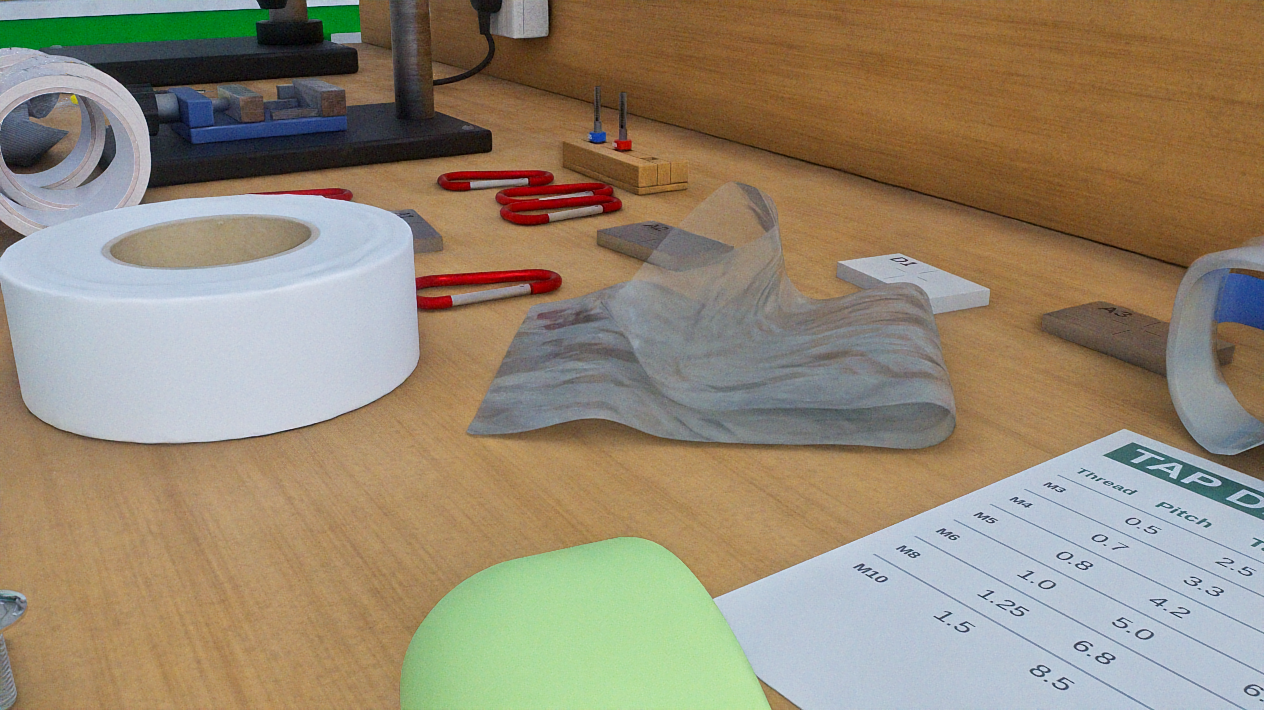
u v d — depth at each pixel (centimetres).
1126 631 30.2
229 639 29.7
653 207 74.4
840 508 36.7
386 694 27.7
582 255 63.7
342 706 27.2
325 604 31.3
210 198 52.3
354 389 43.1
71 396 40.5
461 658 13.3
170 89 88.7
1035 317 54.5
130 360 39.3
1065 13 66.2
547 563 14.6
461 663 13.3
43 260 42.9
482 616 13.7
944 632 30.2
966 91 73.7
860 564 33.4
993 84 71.7
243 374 40.2
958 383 46.6
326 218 48.8
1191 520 35.9
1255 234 58.7
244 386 40.3
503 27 119.0
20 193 68.4
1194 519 35.9
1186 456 40.2
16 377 46.4
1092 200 67.0
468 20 137.2
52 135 84.9
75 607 30.9
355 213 49.4
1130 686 28.0
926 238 67.8
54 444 40.5
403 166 86.0
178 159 79.4
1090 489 37.8
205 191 78.0
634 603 13.8
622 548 14.9
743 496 37.4
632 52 107.2
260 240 49.7
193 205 50.9
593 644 13.2
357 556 33.6
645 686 12.9
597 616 13.6
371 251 44.1
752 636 30.0
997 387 46.3
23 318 40.6
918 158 78.4
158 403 39.9
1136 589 32.1
